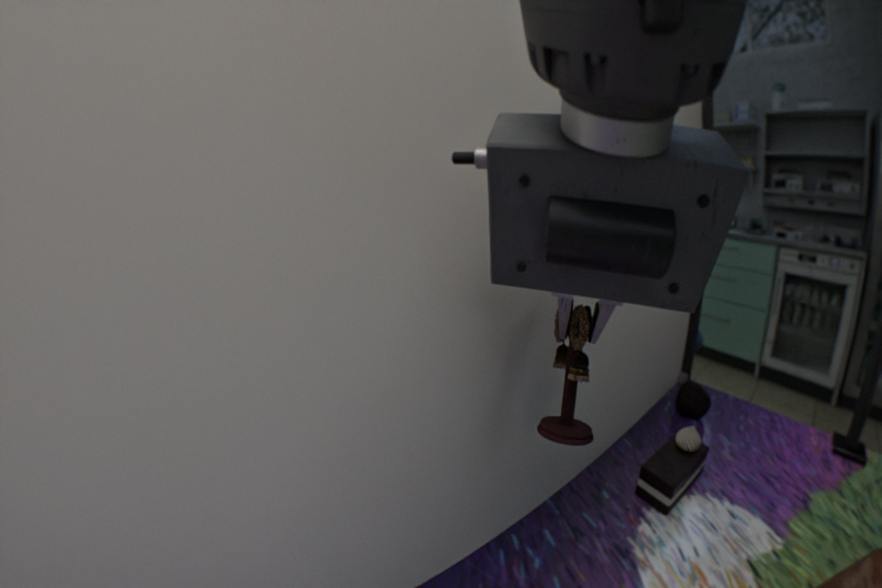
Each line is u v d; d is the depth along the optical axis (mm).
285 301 197
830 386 1344
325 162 194
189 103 149
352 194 207
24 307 118
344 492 242
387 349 239
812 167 1563
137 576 167
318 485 229
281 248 191
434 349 261
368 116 202
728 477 358
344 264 213
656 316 483
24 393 122
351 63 190
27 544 124
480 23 229
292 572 230
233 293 180
